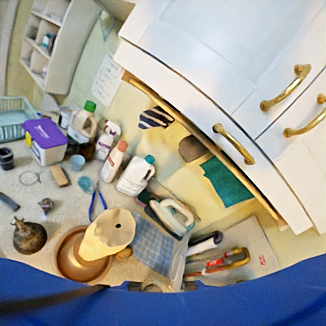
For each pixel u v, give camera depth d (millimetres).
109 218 140
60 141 395
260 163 202
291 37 114
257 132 189
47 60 581
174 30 170
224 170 406
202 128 218
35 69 555
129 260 369
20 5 288
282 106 159
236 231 469
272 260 259
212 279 368
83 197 430
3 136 290
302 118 151
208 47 167
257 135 191
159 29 176
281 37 120
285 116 162
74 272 236
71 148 495
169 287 362
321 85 118
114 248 125
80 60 575
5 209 216
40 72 600
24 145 372
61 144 392
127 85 548
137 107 573
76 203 395
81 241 217
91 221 381
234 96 183
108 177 533
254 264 296
